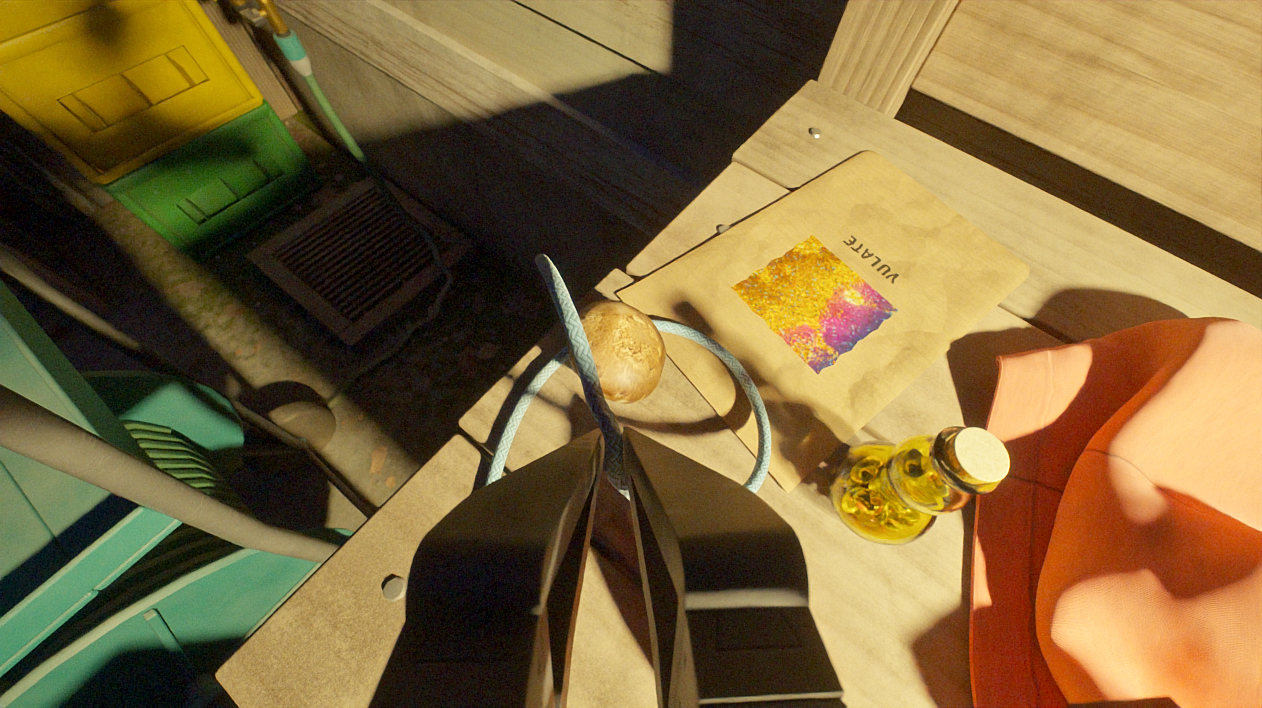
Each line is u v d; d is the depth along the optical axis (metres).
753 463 0.201
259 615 0.520
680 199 0.645
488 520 0.075
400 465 1.010
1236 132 0.252
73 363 1.068
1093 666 0.156
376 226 1.256
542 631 0.068
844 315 0.239
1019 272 0.260
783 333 0.232
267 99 1.367
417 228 1.140
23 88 0.814
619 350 0.183
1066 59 0.274
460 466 0.193
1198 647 0.144
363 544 0.177
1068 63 0.275
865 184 0.286
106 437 0.330
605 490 0.192
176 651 0.431
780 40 0.437
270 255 1.193
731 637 0.064
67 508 0.329
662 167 0.625
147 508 0.308
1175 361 0.202
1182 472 0.193
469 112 0.820
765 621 0.066
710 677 0.059
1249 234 0.277
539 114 0.703
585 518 0.115
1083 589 0.162
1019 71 0.292
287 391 1.071
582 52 0.596
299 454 0.956
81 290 1.058
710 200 0.273
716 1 0.449
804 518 0.192
